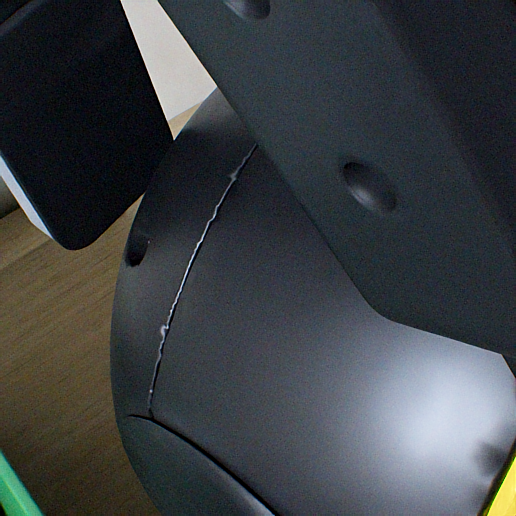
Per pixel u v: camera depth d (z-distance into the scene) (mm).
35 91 102
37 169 109
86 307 284
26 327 282
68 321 281
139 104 118
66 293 290
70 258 302
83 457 242
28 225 319
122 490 232
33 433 251
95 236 125
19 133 104
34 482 239
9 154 104
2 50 96
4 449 248
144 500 228
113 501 230
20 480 166
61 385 262
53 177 112
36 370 268
